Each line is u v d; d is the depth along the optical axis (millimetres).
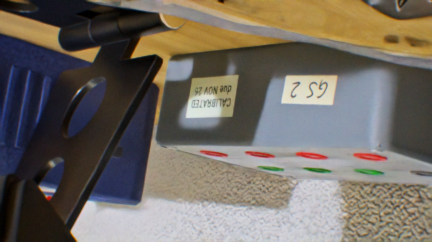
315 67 374
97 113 353
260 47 404
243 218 705
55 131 377
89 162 335
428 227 579
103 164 330
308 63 378
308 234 652
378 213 611
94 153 336
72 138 359
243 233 701
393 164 385
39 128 393
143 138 530
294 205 669
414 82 354
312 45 378
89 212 857
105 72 370
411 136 352
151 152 808
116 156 511
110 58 374
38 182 369
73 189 333
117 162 515
